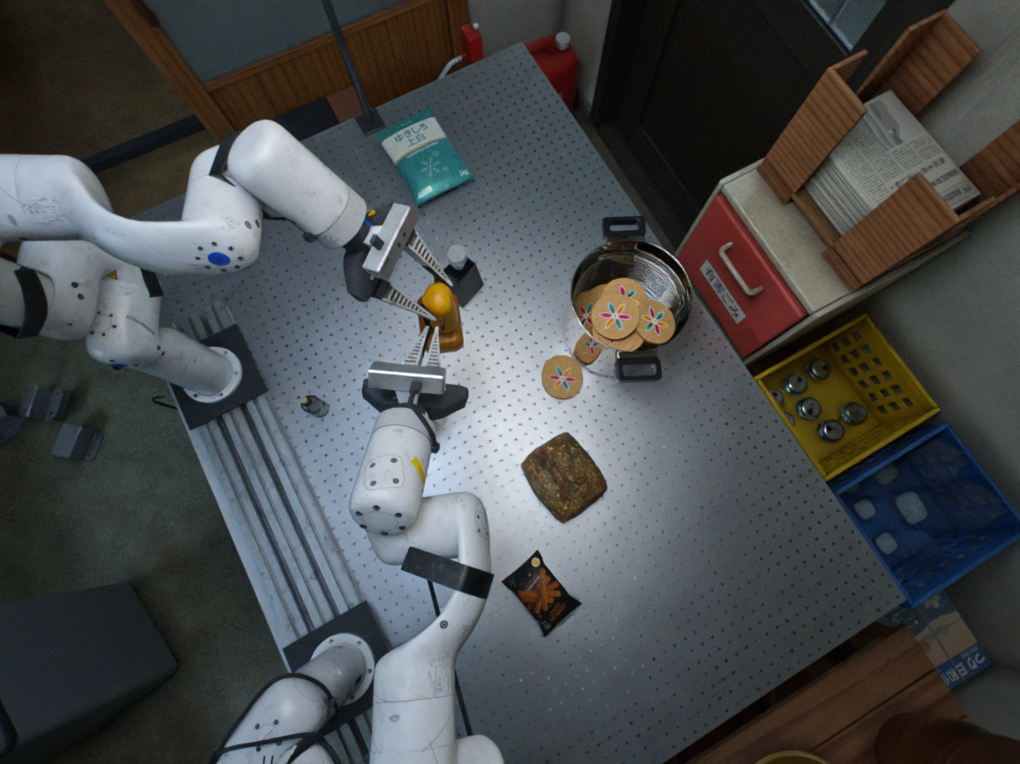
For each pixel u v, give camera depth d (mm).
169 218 1275
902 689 1237
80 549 1875
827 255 1059
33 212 515
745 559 1102
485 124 1347
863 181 962
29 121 2288
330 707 794
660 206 2220
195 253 530
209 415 1115
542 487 1062
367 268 613
